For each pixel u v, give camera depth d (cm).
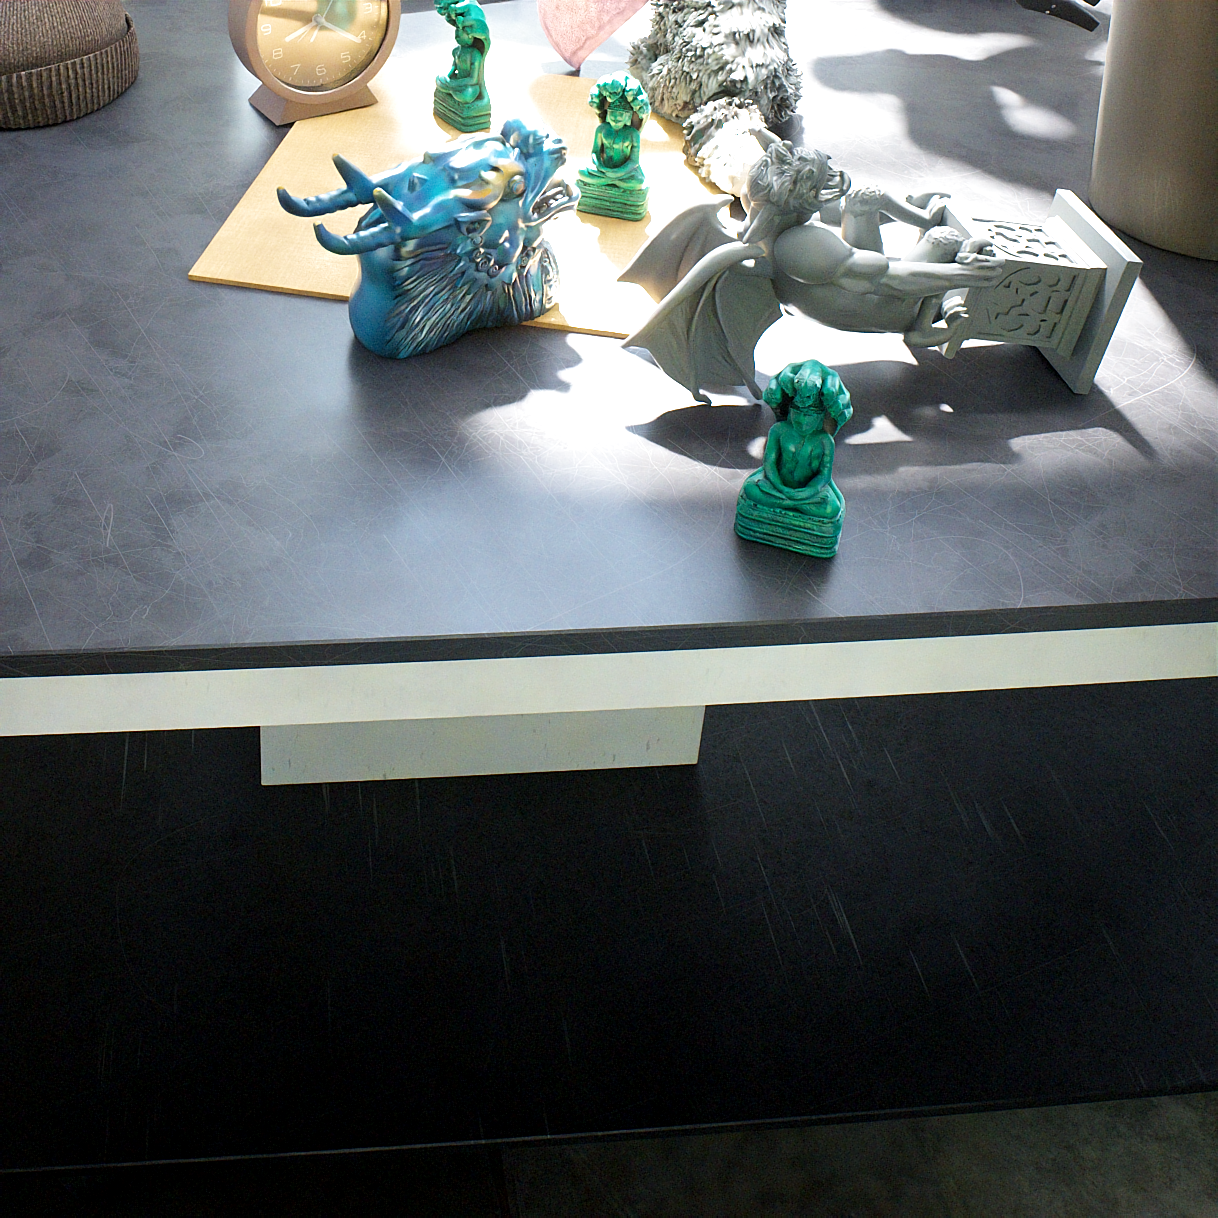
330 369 105.8
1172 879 131.0
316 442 98.3
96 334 109.2
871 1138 134.7
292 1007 119.7
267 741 137.1
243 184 130.5
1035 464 97.2
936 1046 117.2
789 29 165.5
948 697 150.0
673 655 86.0
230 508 92.3
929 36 164.3
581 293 114.6
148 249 120.3
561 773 141.1
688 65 137.2
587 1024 118.7
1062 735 145.7
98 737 144.1
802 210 99.0
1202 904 128.7
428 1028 118.3
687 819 136.6
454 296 106.8
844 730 146.1
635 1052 116.7
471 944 125.0
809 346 109.3
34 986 120.9
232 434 98.9
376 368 106.0
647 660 86.0
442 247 104.1
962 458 97.7
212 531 90.3
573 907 128.3
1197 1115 136.5
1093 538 90.8
